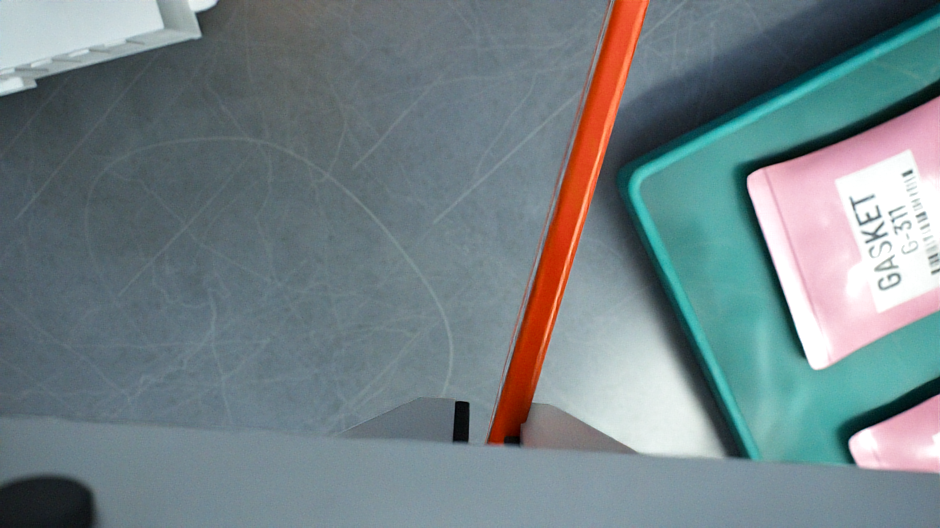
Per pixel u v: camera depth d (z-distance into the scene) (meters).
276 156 0.409
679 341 0.446
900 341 0.455
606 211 0.431
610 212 0.431
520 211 0.426
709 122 0.422
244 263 0.415
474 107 0.415
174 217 0.408
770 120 0.428
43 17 0.318
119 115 0.398
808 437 0.458
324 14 0.401
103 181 0.402
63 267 0.406
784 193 0.424
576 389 0.444
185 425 0.425
